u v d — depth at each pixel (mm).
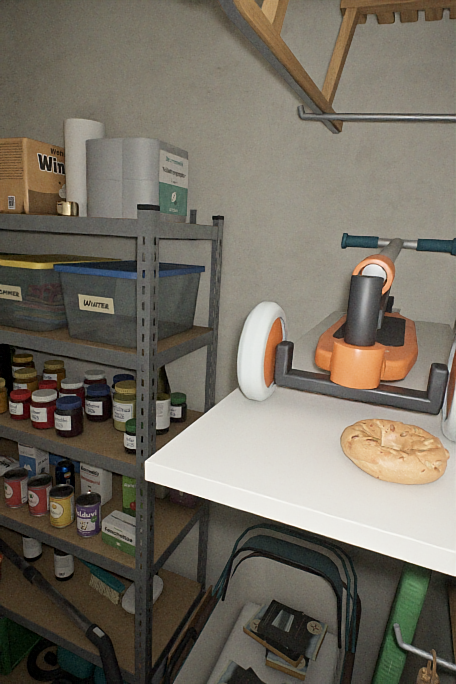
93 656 1336
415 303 1168
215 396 1475
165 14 1292
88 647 1353
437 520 310
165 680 984
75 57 1442
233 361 1422
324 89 931
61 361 1609
